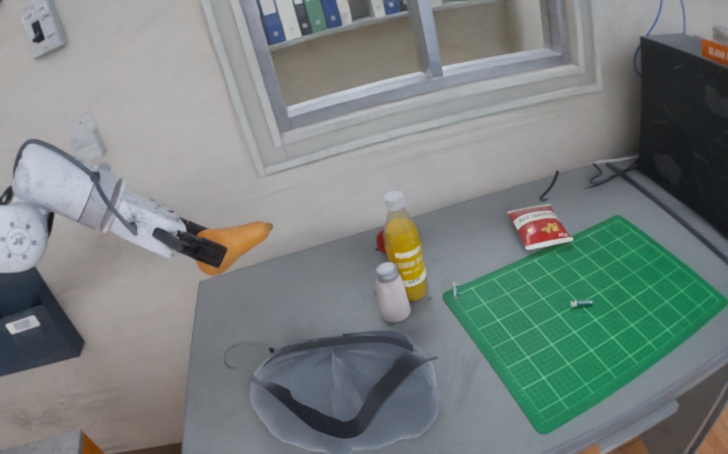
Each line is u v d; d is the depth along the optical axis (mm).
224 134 968
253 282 1047
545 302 777
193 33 838
